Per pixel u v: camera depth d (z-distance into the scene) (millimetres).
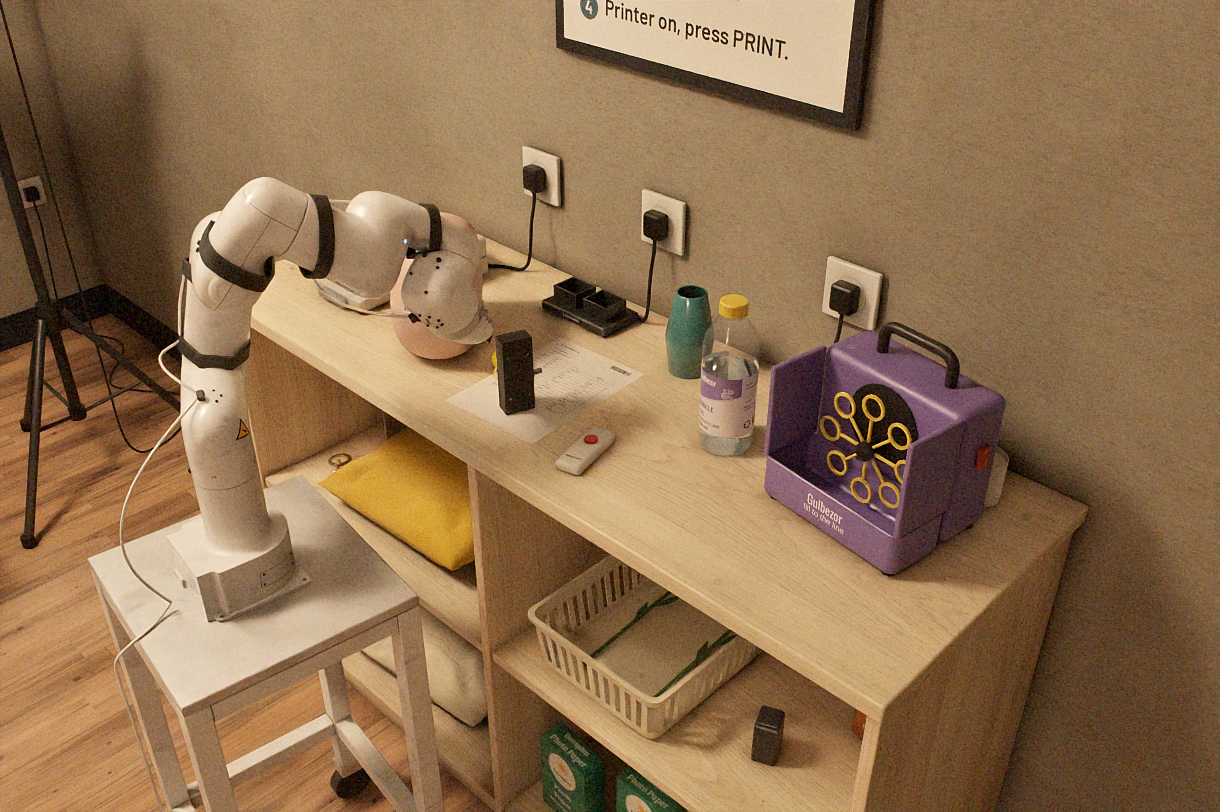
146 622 1454
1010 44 1254
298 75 2314
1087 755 1564
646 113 1679
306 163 2428
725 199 1636
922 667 1173
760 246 1624
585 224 1871
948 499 1282
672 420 1561
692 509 1394
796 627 1222
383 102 2140
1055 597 1500
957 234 1393
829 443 1408
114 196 3265
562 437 1525
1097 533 1417
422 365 1683
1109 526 1401
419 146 2113
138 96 2891
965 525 1338
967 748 1461
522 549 1689
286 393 2069
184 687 1360
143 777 2107
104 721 2219
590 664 1581
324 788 2089
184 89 2695
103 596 1564
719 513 1388
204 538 1474
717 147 1609
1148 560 1381
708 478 1449
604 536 1354
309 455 2163
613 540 1345
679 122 1640
